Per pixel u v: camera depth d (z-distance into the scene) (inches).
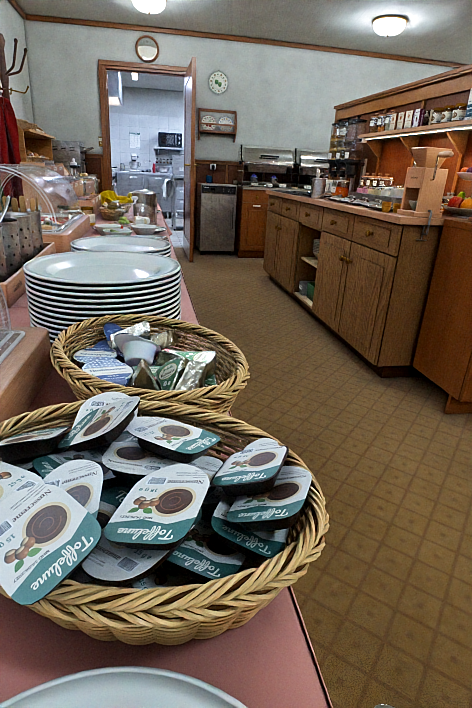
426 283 86.74
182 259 206.44
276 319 129.25
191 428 13.11
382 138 126.25
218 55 203.18
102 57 195.10
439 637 41.21
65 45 190.80
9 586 7.77
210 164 218.88
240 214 209.58
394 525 54.62
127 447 12.33
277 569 8.95
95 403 14.59
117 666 8.94
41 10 177.89
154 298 25.95
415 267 84.93
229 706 8.38
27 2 169.26
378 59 216.35
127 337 20.16
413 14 161.06
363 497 59.20
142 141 362.83
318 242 132.77
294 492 10.66
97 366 18.10
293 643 10.44
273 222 161.44
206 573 9.67
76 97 199.19
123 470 10.83
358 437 72.87
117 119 353.23
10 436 13.72
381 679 37.46
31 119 195.81
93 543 8.17
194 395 15.96
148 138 362.78
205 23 185.42
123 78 313.21
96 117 203.78
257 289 160.99
